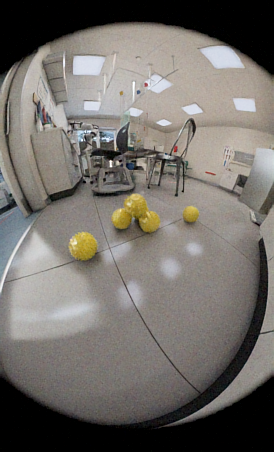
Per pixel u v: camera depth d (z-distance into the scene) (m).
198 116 1.589
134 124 2.989
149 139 0.878
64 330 0.105
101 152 0.680
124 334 0.127
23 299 0.117
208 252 0.317
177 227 0.460
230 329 0.083
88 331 0.121
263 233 0.239
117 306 0.182
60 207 0.682
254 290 0.135
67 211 0.608
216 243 0.356
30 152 0.396
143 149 0.955
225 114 0.875
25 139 0.271
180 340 0.106
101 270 0.265
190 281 0.231
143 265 0.287
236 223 0.515
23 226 0.434
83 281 0.227
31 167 0.457
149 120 2.642
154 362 0.070
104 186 1.119
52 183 0.751
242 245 0.325
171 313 0.165
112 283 0.234
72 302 0.171
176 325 0.138
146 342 0.112
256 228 0.460
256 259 0.234
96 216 0.540
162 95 1.051
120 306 0.183
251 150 1.125
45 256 0.275
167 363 0.064
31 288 0.159
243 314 0.097
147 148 0.947
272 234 0.155
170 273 0.260
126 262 0.295
